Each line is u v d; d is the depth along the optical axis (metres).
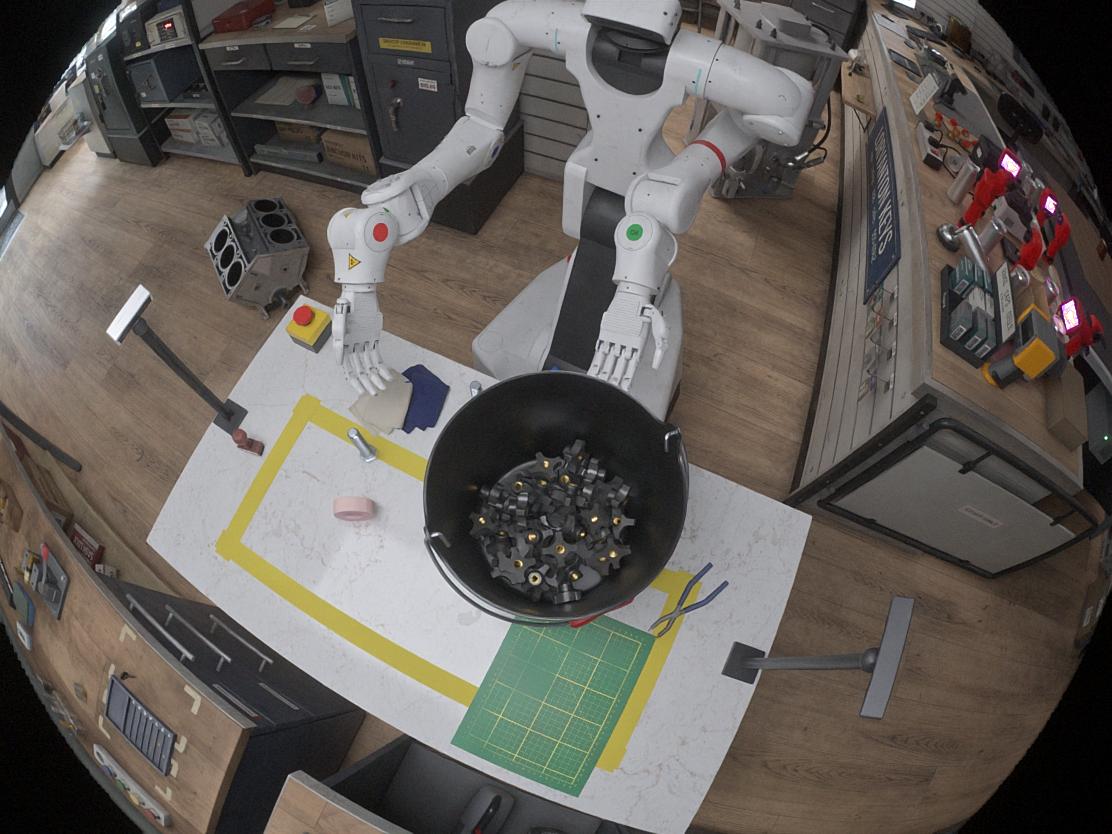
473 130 0.929
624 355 0.833
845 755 1.259
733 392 1.807
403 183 0.747
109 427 1.665
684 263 2.048
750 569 0.845
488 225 2.102
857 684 1.367
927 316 0.979
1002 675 1.304
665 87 0.679
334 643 0.771
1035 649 1.323
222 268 1.685
